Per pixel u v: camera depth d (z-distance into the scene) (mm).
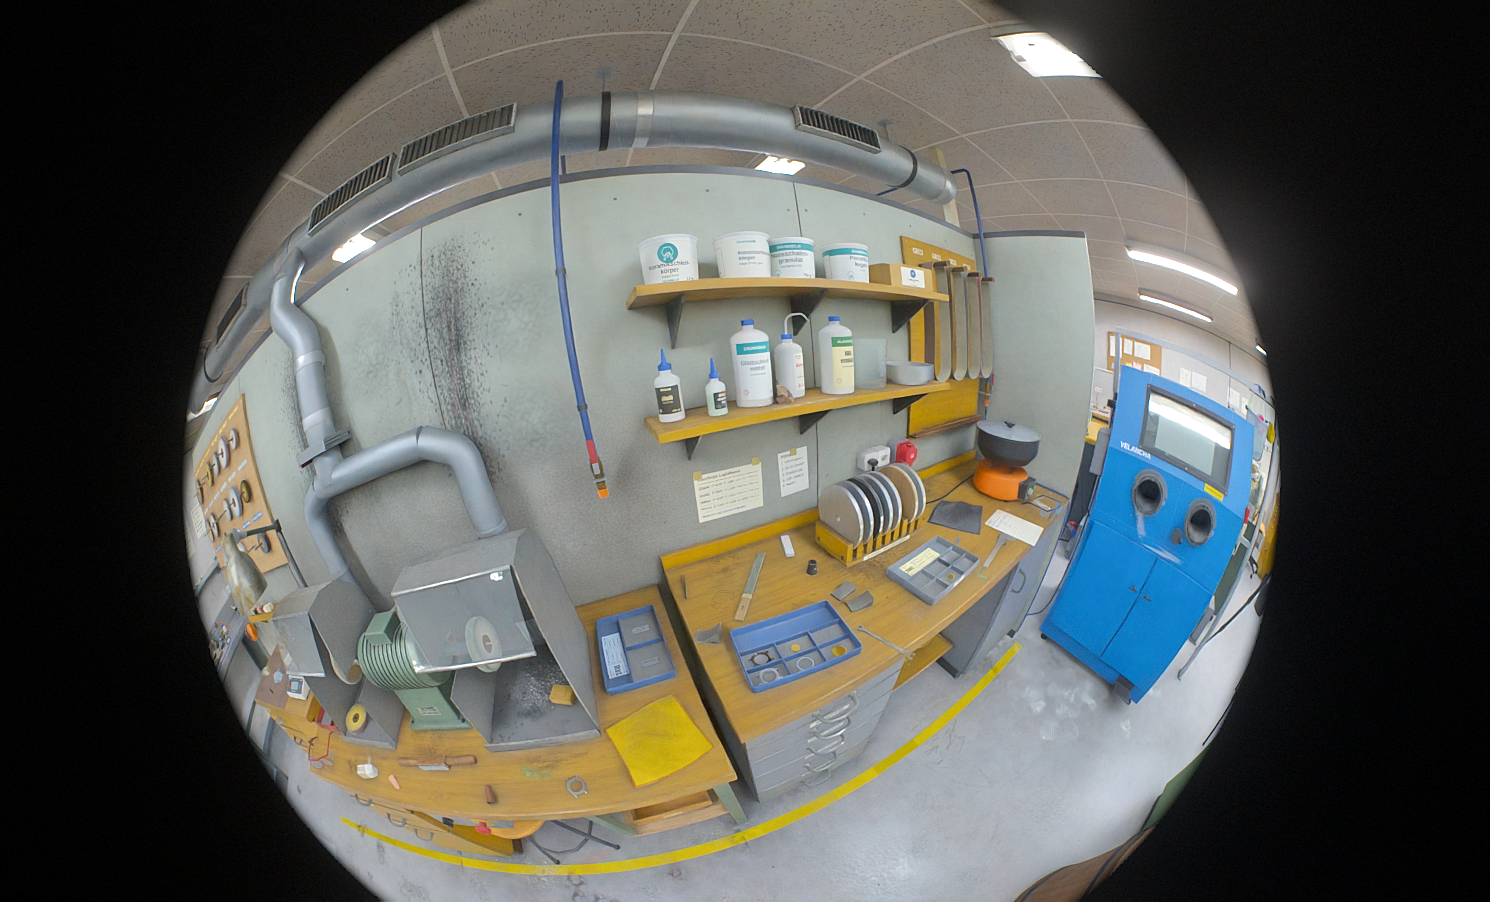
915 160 776
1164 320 1356
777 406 799
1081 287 678
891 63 370
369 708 353
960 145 768
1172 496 513
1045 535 1004
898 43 254
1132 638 658
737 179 698
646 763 492
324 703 275
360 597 503
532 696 631
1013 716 952
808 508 1167
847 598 816
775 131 640
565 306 630
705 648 726
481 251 543
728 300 827
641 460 892
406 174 307
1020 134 468
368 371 500
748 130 625
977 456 1482
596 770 476
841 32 271
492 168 481
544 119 411
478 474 645
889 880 484
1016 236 851
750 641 728
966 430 1417
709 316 825
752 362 764
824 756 820
